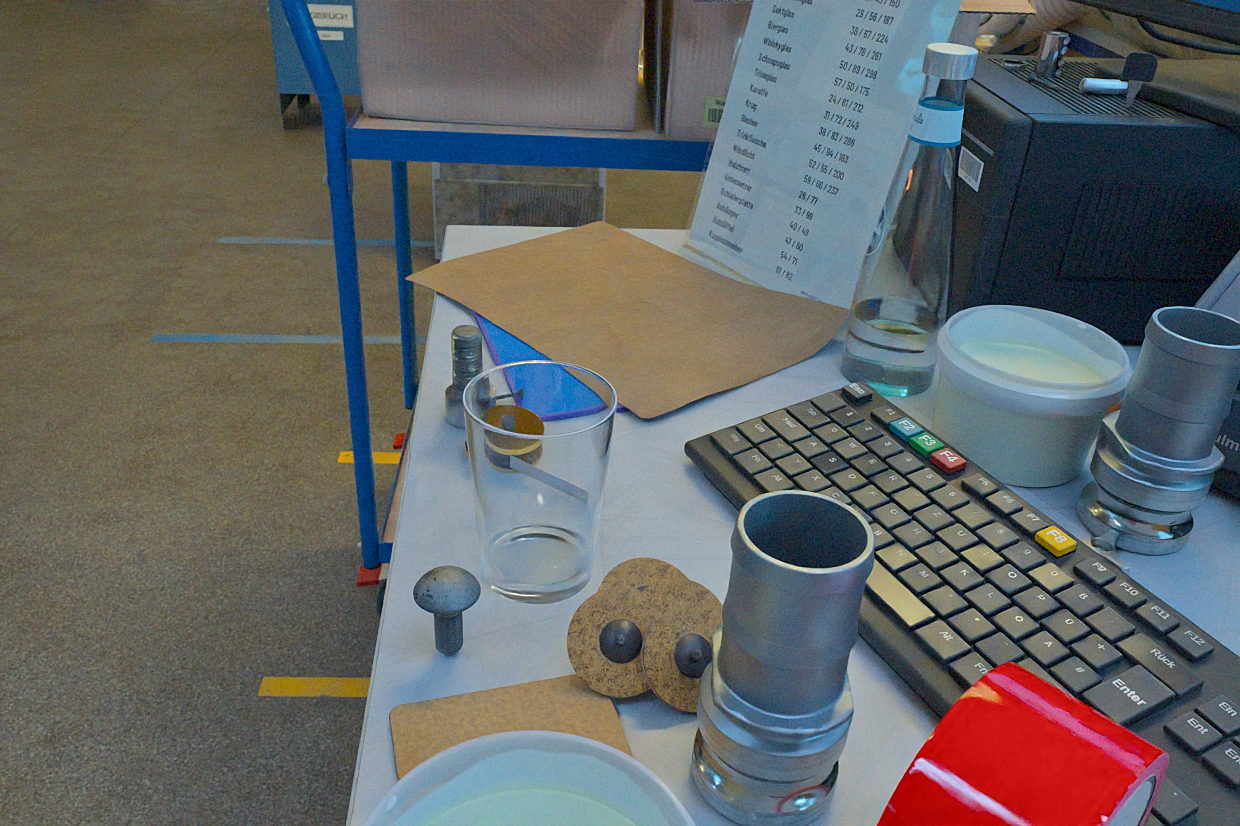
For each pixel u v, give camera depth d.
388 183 3.629
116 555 1.865
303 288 2.862
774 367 0.786
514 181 2.926
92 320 2.638
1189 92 0.783
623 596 0.501
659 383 0.747
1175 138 0.761
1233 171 0.778
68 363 2.445
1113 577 0.537
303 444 2.201
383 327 2.684
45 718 1.542
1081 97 0.813
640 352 0.787
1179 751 0.453
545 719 0.475
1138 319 0.836
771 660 0.395
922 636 0.511
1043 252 0.800
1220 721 0.460
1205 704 0.468
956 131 0.683
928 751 0.348
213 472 2.098
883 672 0.519
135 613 1.741
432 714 0.475
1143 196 0.782
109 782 1.451
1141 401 0.583
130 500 2.005
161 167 3.655
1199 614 0.568
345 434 2.242
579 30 1.267
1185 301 0.831
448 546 0.587
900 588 0.539
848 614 0.390
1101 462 0.612
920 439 0.641
